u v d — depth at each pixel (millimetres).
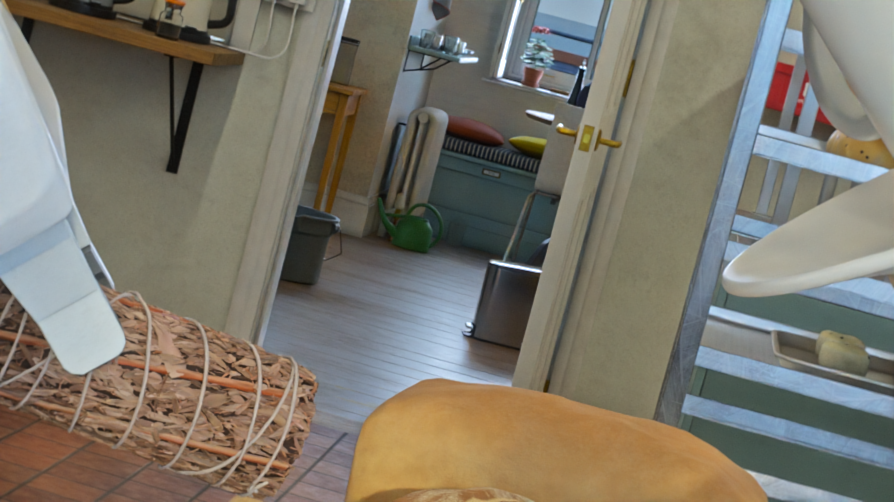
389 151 11205
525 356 5512
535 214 11598
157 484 5260
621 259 6261
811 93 3886
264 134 6345
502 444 1190
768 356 2779
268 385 656
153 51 6363
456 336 8625
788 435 3029
